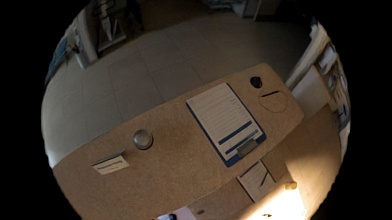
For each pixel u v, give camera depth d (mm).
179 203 498
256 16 2976
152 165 549
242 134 628
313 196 1486
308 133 1986
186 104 662
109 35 2064
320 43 943
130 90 2008
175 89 2068
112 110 1864
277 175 946
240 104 685
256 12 2852
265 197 873
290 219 755
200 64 2288
